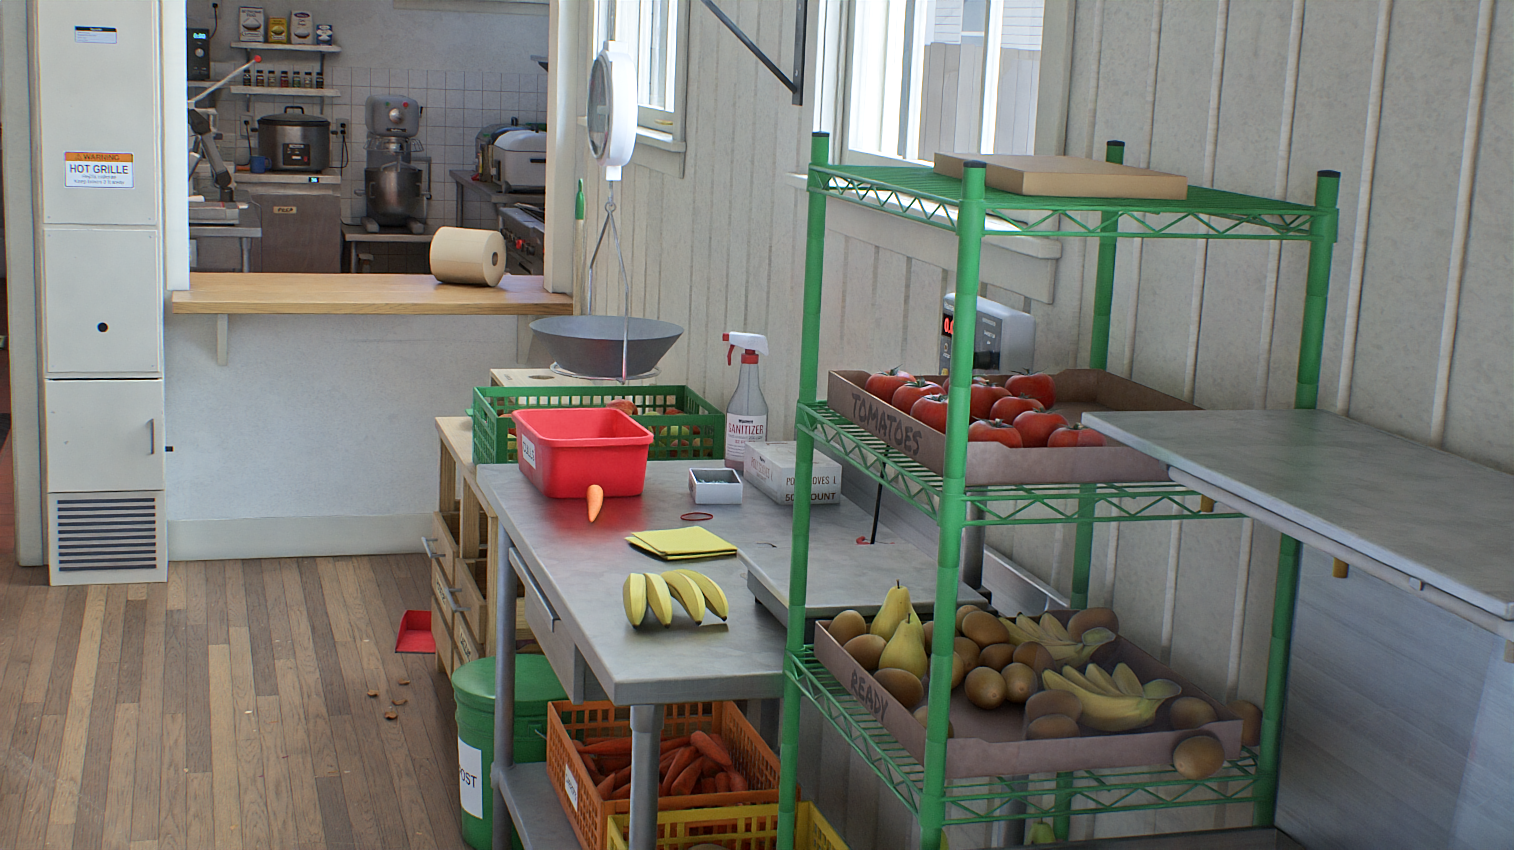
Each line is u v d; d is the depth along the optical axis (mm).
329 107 11381
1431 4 2053
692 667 2736
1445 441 2063
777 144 4342
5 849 4133
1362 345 2182
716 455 4535
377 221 11377
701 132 4985
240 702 5079
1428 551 1553
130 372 5953
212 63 11148
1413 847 2004
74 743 4744
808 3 4054
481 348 6509
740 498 3701
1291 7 2314
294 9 11215
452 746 4838
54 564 6005
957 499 2102
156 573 6099
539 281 6808
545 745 4161
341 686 5236
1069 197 2184
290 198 10709
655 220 5491
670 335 4233
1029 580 2970
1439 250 2046
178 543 6343
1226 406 2471
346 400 6417
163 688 5157
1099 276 2693
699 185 5012
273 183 10717
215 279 6481
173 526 6327
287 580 6195
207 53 10717
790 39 4238
